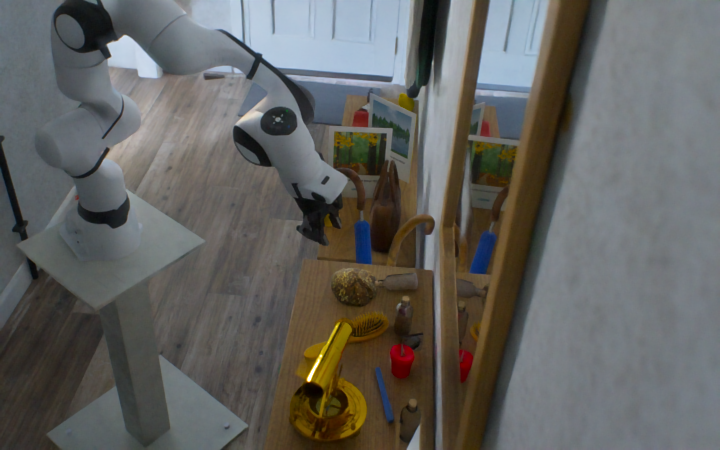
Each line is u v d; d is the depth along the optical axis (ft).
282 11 13.702
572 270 1.764
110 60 14.359
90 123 5.428
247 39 14.064
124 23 4.612
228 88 13.926
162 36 4.549
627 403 1.318
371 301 5.744
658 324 1.206
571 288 1.760
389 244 7.808
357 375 5.153
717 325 1.000
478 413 2.726
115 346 6.851
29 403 8.047
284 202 11.144
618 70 1.536
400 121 8.573
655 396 1.193
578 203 1.761
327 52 14.091
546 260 2.045
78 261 6.060
